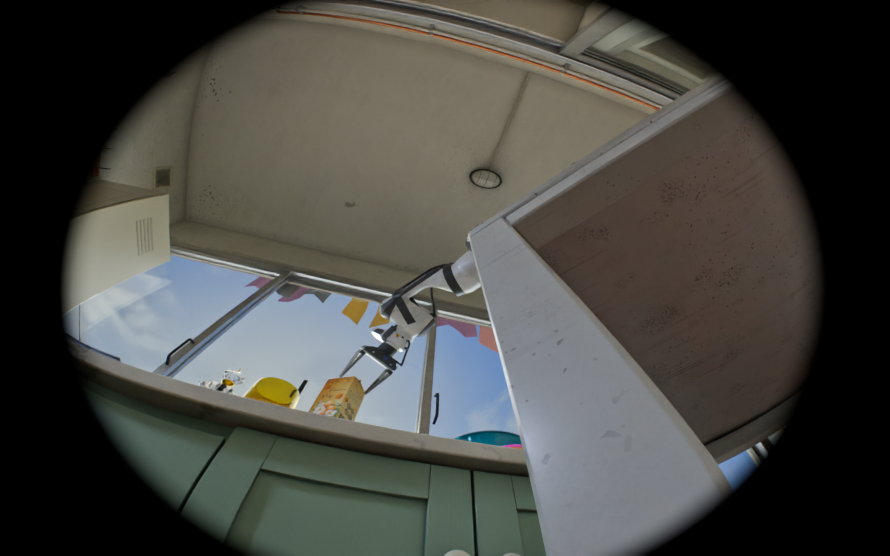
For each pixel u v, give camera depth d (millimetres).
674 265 215
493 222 200
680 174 184
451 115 1708
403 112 1702
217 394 393
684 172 183
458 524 340
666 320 238
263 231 2055
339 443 404
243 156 1815
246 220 2017
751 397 285
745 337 246
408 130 1750
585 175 166
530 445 55
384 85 1631
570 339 71
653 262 214
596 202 171
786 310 232
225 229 2028
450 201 1948
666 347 251
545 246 210
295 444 386
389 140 1778
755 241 204
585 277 221
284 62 1558
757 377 271
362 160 1834
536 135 1751
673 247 208
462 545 316
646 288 224
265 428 393
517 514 376
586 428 51
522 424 60
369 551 292
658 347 251
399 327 1059
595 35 869
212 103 1654
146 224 1203
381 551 295
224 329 1233
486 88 1633
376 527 321
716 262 213
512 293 107
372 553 291
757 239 203
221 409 378
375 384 1005
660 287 224
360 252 2122
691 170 182
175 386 382
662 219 199
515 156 1812
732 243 205
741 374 268
